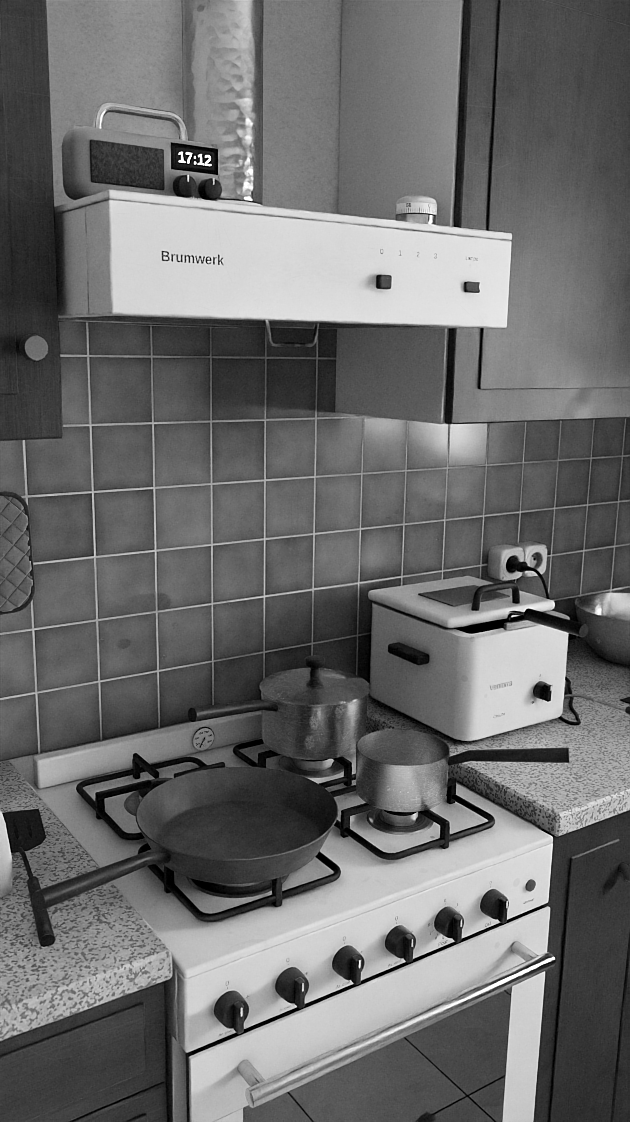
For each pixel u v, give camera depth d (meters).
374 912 1.267
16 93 1.110
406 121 1.572
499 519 2.119
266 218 1.164
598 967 1.614
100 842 1.401
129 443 1.612
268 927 1.204
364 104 1.656
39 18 1.108
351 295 1.252
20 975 1.060
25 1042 1.050
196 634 1.754
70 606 1.611
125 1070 1.125
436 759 1.507
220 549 1.747
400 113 1.582
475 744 1.706
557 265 1.622
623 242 1.698
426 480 1.983
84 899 1.208
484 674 1.667
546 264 1.608
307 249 1.203
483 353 1.570
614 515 2.329
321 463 1.832
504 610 1.739
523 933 1.439
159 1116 1.170
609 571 2.359
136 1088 1.143
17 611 1.502
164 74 1.533
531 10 1.489
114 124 1.505
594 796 1.515
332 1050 1.199
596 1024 1.644
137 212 1.076
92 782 1.563
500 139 1.504
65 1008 1.046
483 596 1.812
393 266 1.279
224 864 1.190
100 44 1.470
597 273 1.678
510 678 1.705
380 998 1.296
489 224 1.525
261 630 1.830
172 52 1.533
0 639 1.556
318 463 1.828
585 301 1.675
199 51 1.357
